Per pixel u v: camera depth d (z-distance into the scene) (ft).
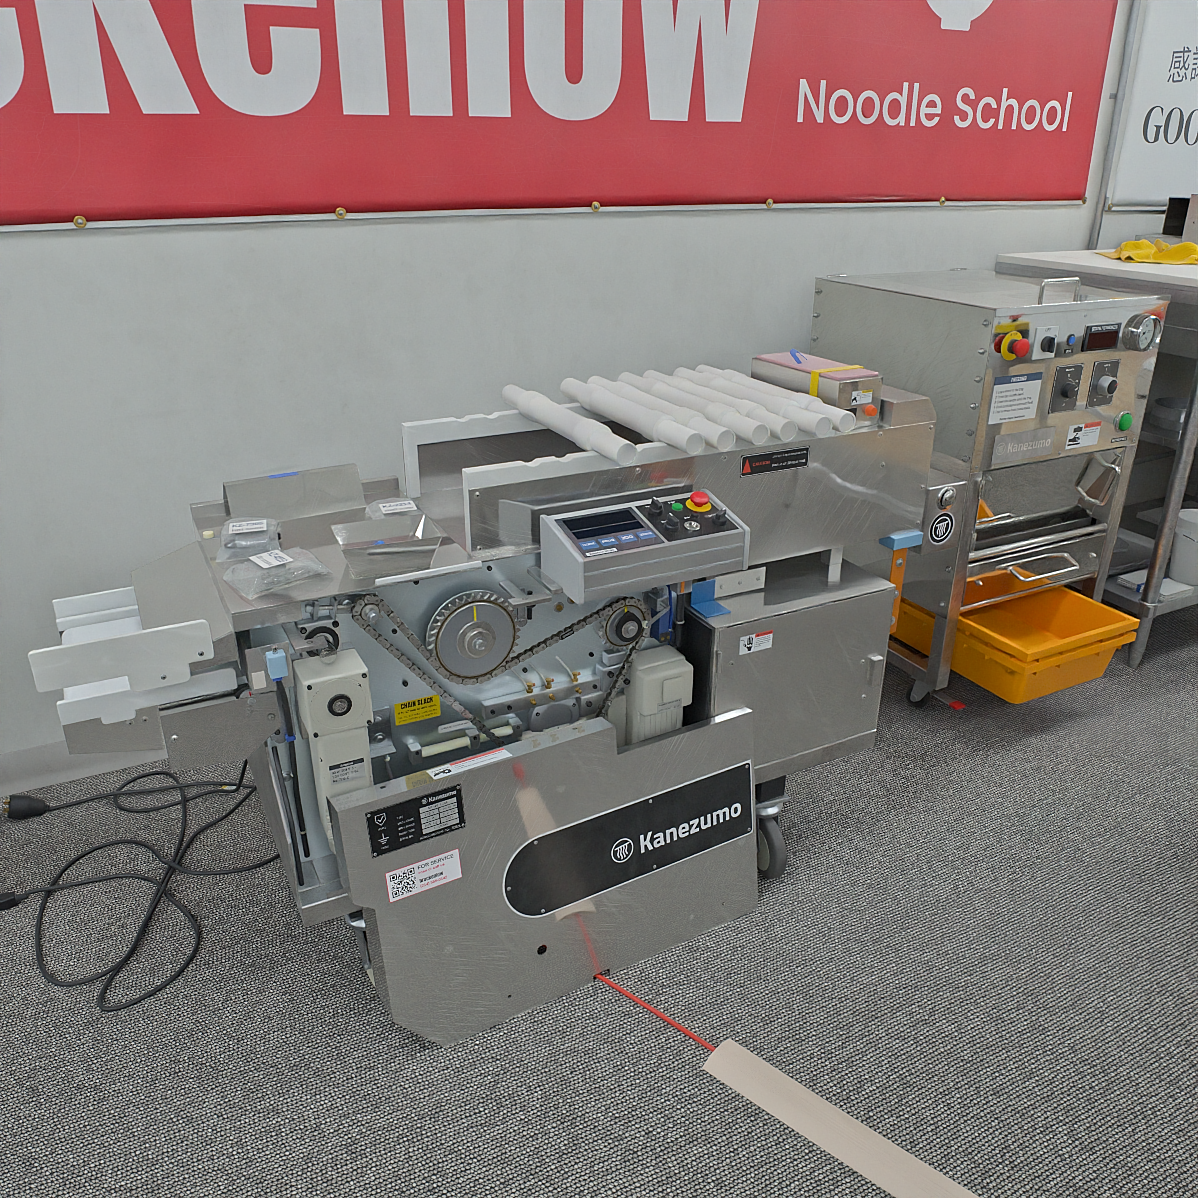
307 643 4.531
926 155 8.919
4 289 6.126
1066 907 6.201
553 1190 4.487
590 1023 5.372
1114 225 10.418
